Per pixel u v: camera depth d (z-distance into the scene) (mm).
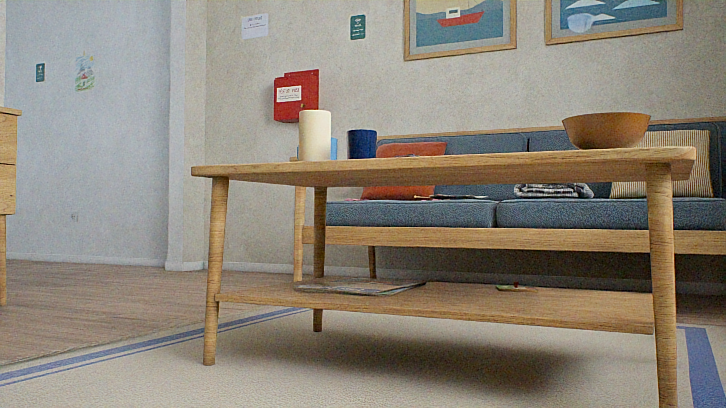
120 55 4556
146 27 4452
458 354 1541
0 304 2385
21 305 2393
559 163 1058
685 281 2933
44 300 2542
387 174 1328
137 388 1215
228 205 4098
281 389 1214
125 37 4539
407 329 1889
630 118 1069
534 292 1470
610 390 1221
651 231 1028
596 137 1089
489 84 3364
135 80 4485
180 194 4018
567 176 1354
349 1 3747
